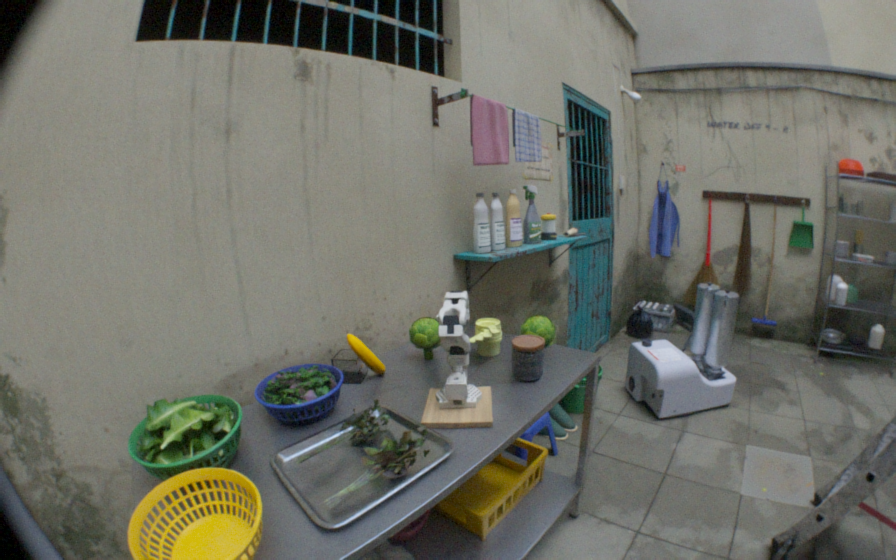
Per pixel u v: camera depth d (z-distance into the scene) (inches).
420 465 24.73
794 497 40.01
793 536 29.08
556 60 73.35
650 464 59.04
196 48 22.30
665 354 74.78
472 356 44.34
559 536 45.76
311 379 31.08
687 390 70.41
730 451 57.22
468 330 53.55
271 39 88.41
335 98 36.23
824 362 81.66
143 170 21.60
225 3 59.17
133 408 22.26
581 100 85.89
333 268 39.93
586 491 54.88
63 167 14.75
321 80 34.29
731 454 56.29
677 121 113.69
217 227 28.66
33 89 9.51
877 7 44.58
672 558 37.43
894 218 61.44
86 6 10.69
